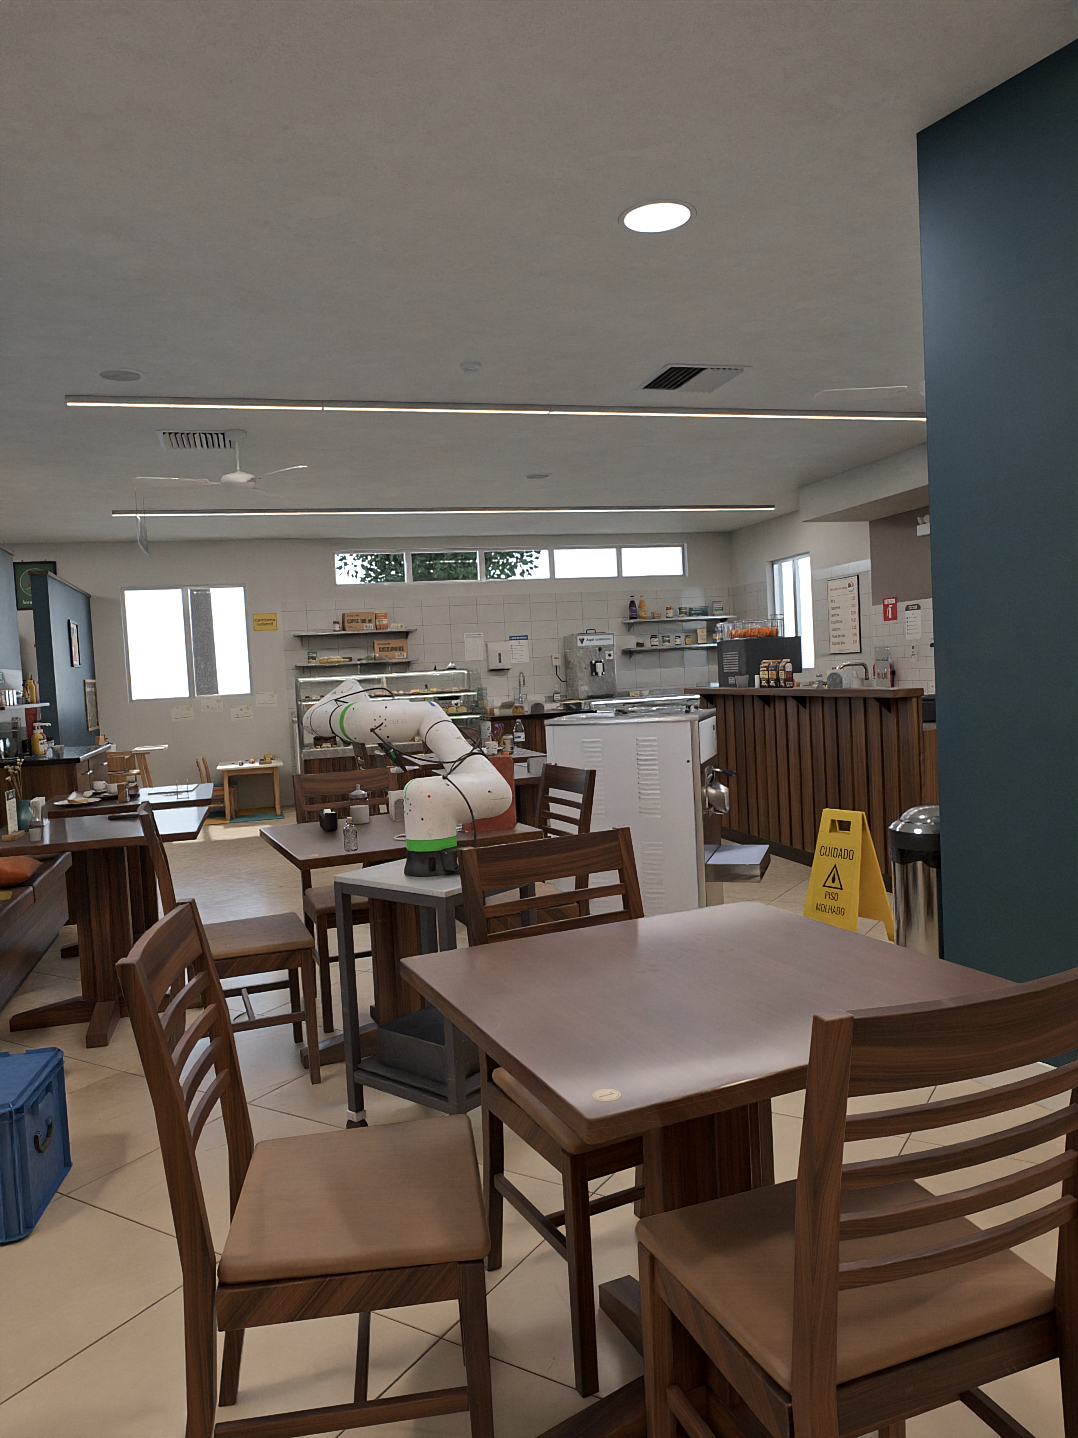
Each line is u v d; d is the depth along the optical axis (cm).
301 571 1054.6
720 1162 159.3
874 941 182.0
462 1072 252.6
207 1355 141.4
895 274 402.2
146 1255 229.5
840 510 842.8
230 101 258.7
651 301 417.7
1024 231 266.8
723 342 476.8
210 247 344.0
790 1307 126.6
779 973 166.6
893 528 889.3
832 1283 108.6
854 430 680.6
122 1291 216.3
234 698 1040.7
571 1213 175.8
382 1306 144.1
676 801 410.7
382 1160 171.0
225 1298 141.0
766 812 653.9
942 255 288.6
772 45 247.3
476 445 665.0
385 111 267.1
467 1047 264.7
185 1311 140.7
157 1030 139.4
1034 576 271.3
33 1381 189.4
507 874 217.7
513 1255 221.8
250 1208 157.6
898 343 492.9
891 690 499.3
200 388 505.5
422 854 268.3
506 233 345.4
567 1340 192.8
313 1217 154.0
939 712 300.5
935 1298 126.9
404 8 226.3
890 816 526.0
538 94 263.0
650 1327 145.7
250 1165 172.2
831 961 171.5
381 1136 179.9
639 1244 147.6
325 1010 367.3
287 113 265.5
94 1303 212.5
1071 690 264.6
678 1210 150.4
